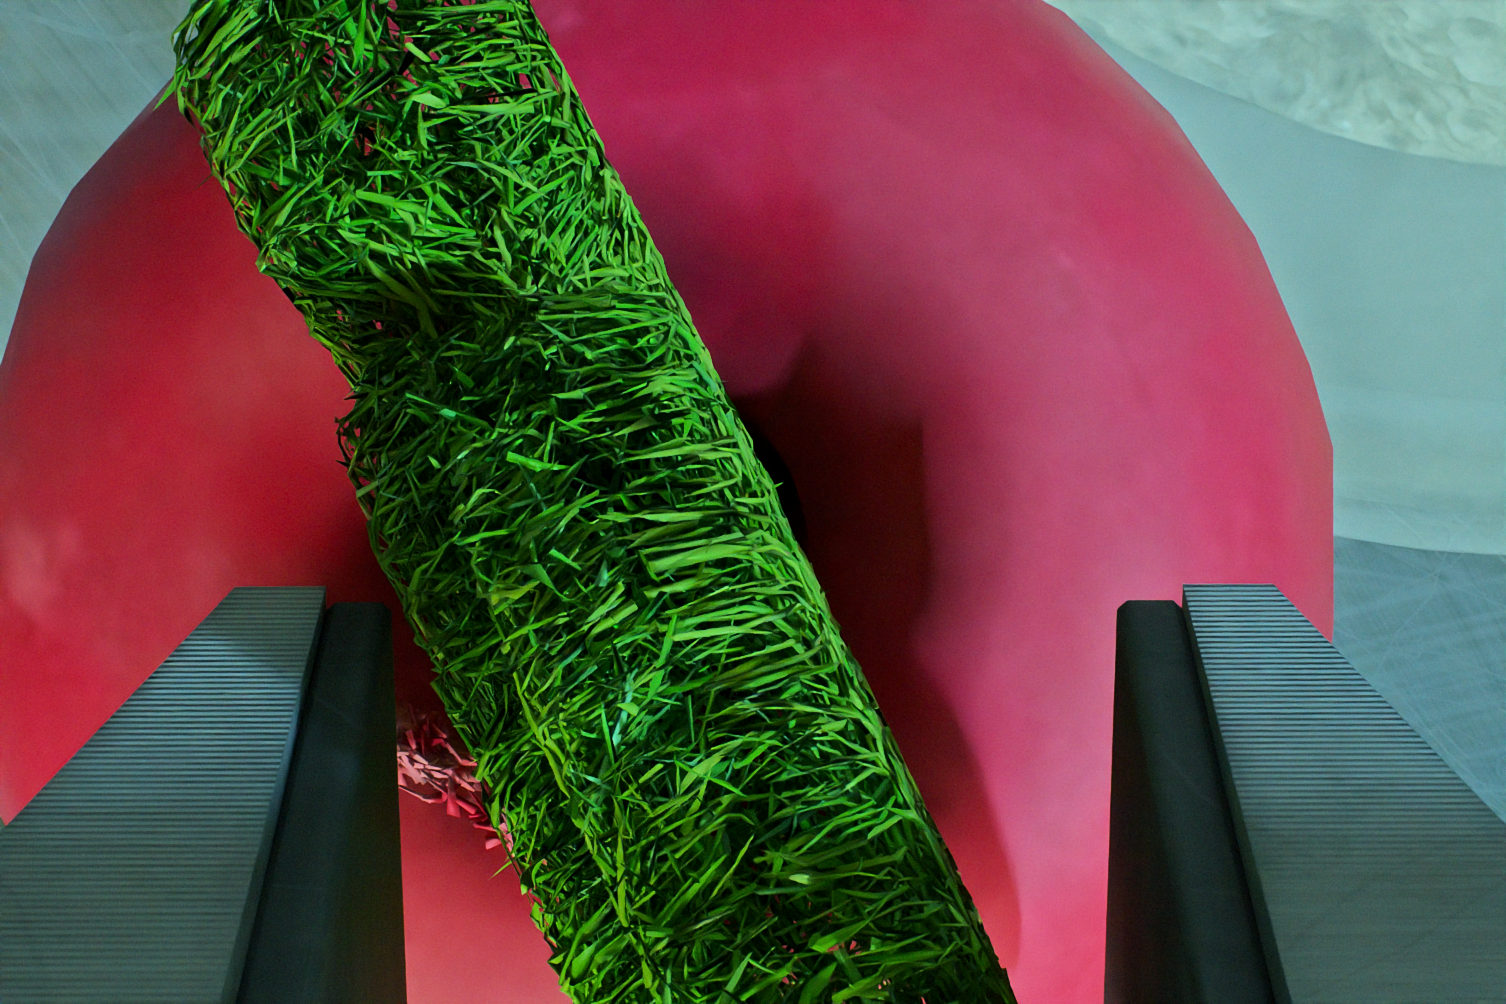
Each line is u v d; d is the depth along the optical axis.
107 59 0.385
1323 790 0.110
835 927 0.104
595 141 0.132
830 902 0.114
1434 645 0.496
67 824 0.108
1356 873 0.105
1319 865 0.106
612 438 0.113
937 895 0.109
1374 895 0.104
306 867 0.108
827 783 0.106
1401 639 0.499
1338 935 0.102
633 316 0.117
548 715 0.109
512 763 0.115
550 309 0.120
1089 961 0.139
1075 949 0.139
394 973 0.124
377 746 0.119
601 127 0.142
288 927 0.105
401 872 0.127
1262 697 0.116
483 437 0.115
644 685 0.114
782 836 0.135
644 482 0.111
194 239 0.143
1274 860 0.106
